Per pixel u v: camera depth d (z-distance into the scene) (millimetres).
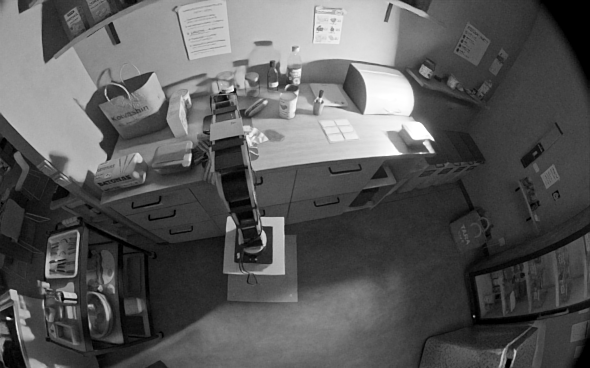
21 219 1082
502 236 1141
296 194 1051
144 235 1266
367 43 752
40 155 373
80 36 278
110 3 271
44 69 272
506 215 1081
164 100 810
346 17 615
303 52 816
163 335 1218
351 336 1238
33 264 1334
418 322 1228
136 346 1162
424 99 1132
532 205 654
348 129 843
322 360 1171
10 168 2174
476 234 1310
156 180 739
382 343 1190
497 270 886
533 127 523
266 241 729
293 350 1214
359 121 875
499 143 1035
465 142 1342
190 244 1542
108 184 666
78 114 563
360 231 1579
